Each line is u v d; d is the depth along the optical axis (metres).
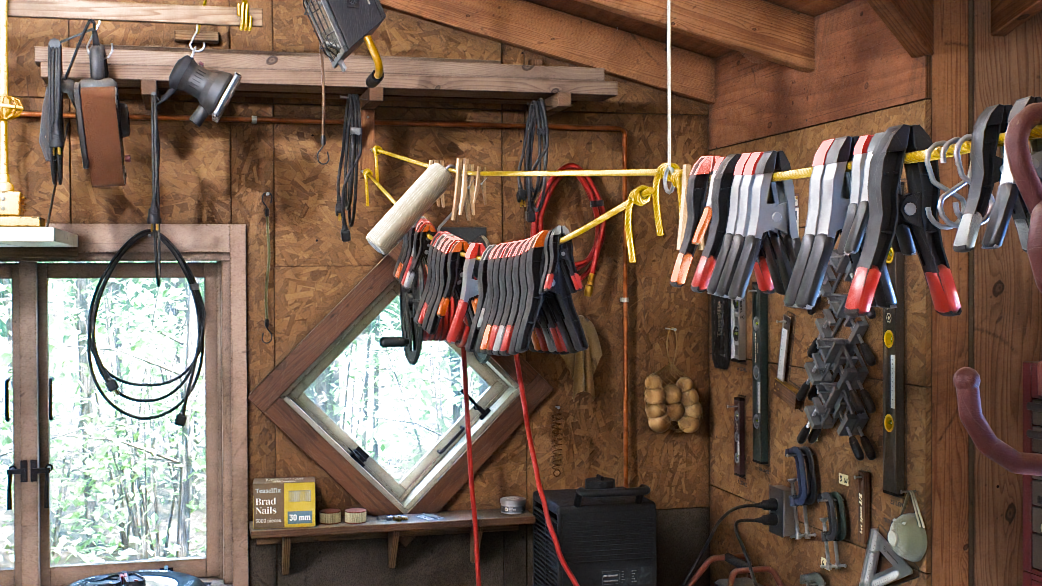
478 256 2.453
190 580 3.386
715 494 3.968
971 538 2.850
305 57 3.384
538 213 3.816
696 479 4.002
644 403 3.957
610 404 3.930
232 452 3.635
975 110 2.838
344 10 2.312
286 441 3.691
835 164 1.130
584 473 3.912
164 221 3.600
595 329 3.866
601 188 3.915
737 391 3.800
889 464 2.922
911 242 1.070
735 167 1.386
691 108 3.984
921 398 2.834
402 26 3.759
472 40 3.811
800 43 3.300
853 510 3.132
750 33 3.265
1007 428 2.867
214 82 3.154
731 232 1.372
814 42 3.309
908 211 1.023
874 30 3.017
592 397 3.842
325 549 3.722
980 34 2.839
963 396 0.829
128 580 3.242
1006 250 2.861
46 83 3.327
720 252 1.380
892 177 1.028
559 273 2.063
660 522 3.975
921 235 1.033
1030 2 2.708
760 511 3.651
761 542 3.646
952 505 2.835
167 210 3.602
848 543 3.158
